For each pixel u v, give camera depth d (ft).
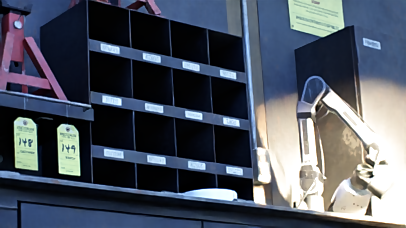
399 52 11.768
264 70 11.648
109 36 9.744
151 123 9.720
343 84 11.372
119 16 9.658
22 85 9.171
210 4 11.361
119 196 8.087
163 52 9.838
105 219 8.013
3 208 7.426
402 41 11.854
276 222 9.148
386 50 11.624
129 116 9.331
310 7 12.397
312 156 10.383
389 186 10.101
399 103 11.543
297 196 11.500
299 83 11.903
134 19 9.789
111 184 9.413
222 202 8.555
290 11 12.152
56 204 7.758
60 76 9.442
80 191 7.849
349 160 11.163
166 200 8.323
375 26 13.121
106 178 9.486
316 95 10.450
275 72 11.753
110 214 8.053
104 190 7.865
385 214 10.942
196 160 9.625
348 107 11.272
